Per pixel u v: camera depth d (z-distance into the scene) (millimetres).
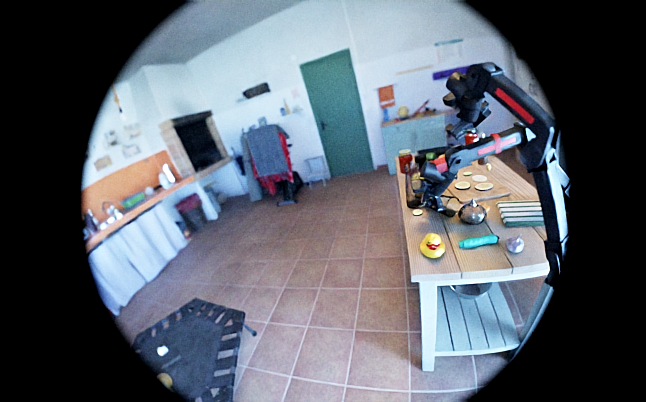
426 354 969
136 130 3325
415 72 3051
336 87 3432
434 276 649
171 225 3143
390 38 2902
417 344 1208
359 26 2914
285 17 3052
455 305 1128
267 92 3570
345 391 1084
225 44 3442
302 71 3410
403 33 2827
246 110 3980
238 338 1284
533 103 403
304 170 4325
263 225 3209
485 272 597
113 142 2845
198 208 3680
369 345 1291
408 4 2612
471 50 2700
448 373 1007
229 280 2256
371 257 1998
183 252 3138
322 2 2844
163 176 3152
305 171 4331
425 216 919
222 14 2481
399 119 3266
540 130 382
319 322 1541
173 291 2319
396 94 3272
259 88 3522
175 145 3382
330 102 3572
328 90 3483
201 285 2297
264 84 3504
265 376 1264
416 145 3189
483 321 994
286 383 1198
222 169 4706
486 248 665
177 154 3463
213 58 3608
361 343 1318
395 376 1085
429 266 679
